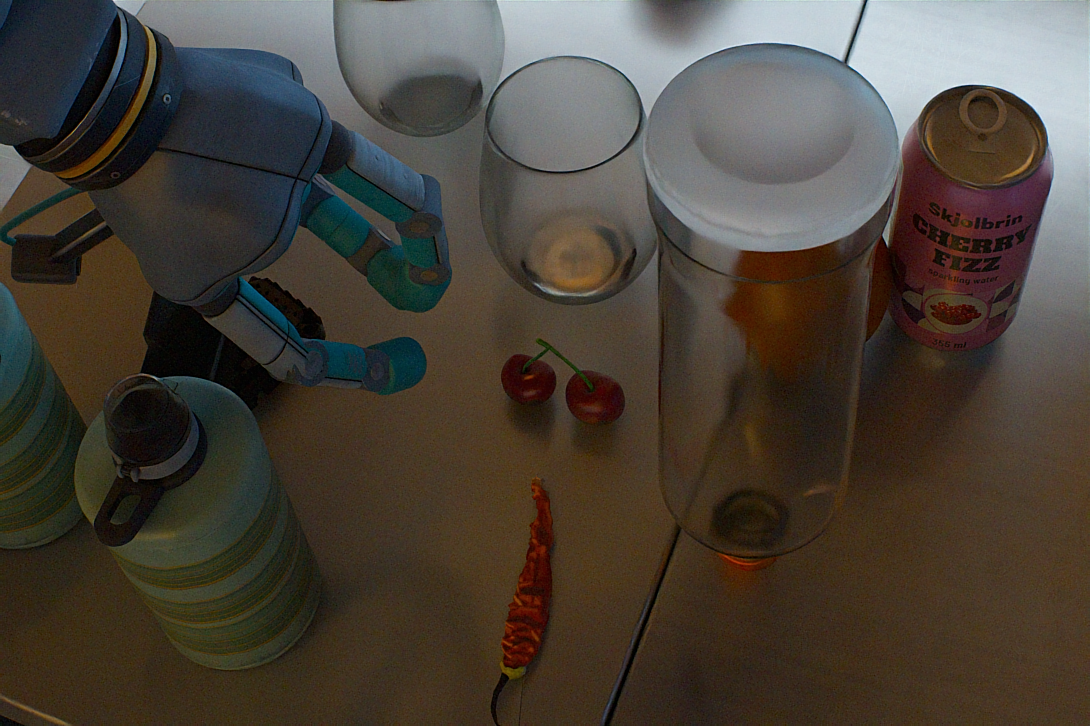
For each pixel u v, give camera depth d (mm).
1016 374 717
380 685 657
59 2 482
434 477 712
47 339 772
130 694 662
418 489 709
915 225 663
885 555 672
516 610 661
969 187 631
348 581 686
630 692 647
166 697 660
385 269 636
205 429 586
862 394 718
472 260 779
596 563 682
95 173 511
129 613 684
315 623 676
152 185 519
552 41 858
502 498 703
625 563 681
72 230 587
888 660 645
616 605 670
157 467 561
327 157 550
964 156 639
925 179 643
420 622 672
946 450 698
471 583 681
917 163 646
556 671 655
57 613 687
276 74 548
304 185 545
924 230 659
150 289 785
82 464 583
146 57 508
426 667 660
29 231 813
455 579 683
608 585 675
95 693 663
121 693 663
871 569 669
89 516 575
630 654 658
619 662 655
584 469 708
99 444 587
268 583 620
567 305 759
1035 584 658
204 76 526
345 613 677
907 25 846
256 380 730
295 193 540
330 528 701
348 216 636
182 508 569
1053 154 788
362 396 739
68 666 672
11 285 794
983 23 843
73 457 687
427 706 650
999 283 674
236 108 526
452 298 767
